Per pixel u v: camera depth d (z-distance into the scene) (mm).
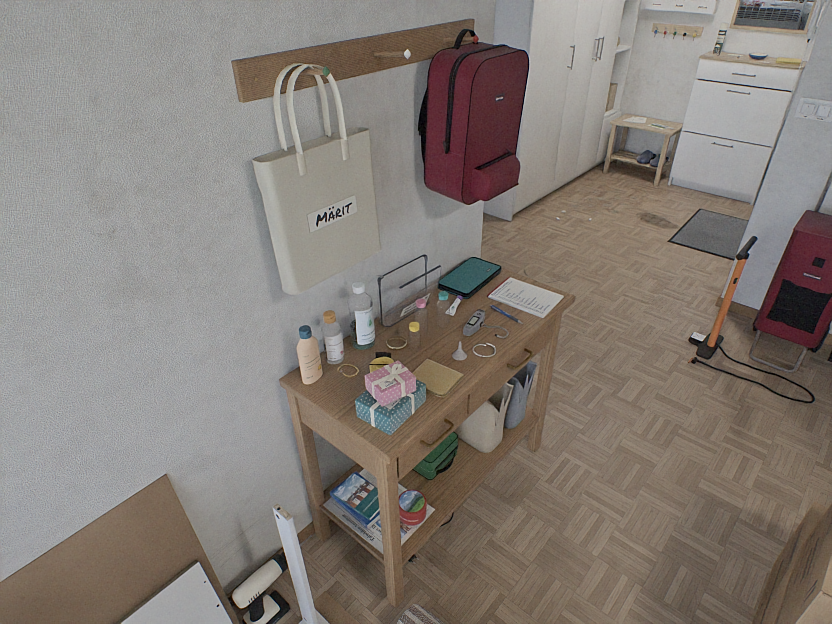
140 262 1109
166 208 1108
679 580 1809
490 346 1617
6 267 933
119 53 942
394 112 1494
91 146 963
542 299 1807
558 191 4508
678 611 1727
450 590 1790
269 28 1131
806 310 2449
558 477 2155
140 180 1048
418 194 1706
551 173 4218
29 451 1081
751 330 2927
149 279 1137
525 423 2122
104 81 940
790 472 2163
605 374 2650
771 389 2538
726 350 2791
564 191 4507
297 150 1201
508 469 2189
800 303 2453
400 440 1322
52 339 1035
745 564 1852
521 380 2098
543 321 1718
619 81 4679
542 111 3768
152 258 1125
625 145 4920
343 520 1773
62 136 924
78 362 1089
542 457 2237
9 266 936
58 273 999
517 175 1628
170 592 1426
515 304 1785
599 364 2711
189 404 1337
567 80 3869
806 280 2403
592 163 4734
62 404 1096
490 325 1703
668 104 4535
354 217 1388
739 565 1850
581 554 1888
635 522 1988
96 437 1180
